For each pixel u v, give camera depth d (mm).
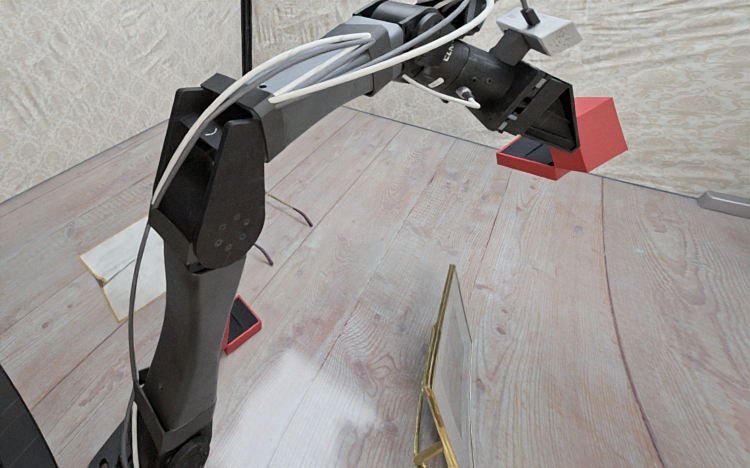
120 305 667
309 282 699
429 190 915
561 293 685
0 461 516
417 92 1132
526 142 546
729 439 574
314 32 1264
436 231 802
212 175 268
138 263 344
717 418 587
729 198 875
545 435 531
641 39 841
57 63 917
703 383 614
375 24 340
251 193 294
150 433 377
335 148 1080
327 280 702
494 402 546
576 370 592
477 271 715
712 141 862
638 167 919
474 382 562
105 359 591
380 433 509
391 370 569
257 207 305
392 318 637
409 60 374
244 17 1392
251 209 301
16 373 584
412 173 974
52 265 748
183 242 292
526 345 609
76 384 564
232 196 283
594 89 898
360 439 504
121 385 559
